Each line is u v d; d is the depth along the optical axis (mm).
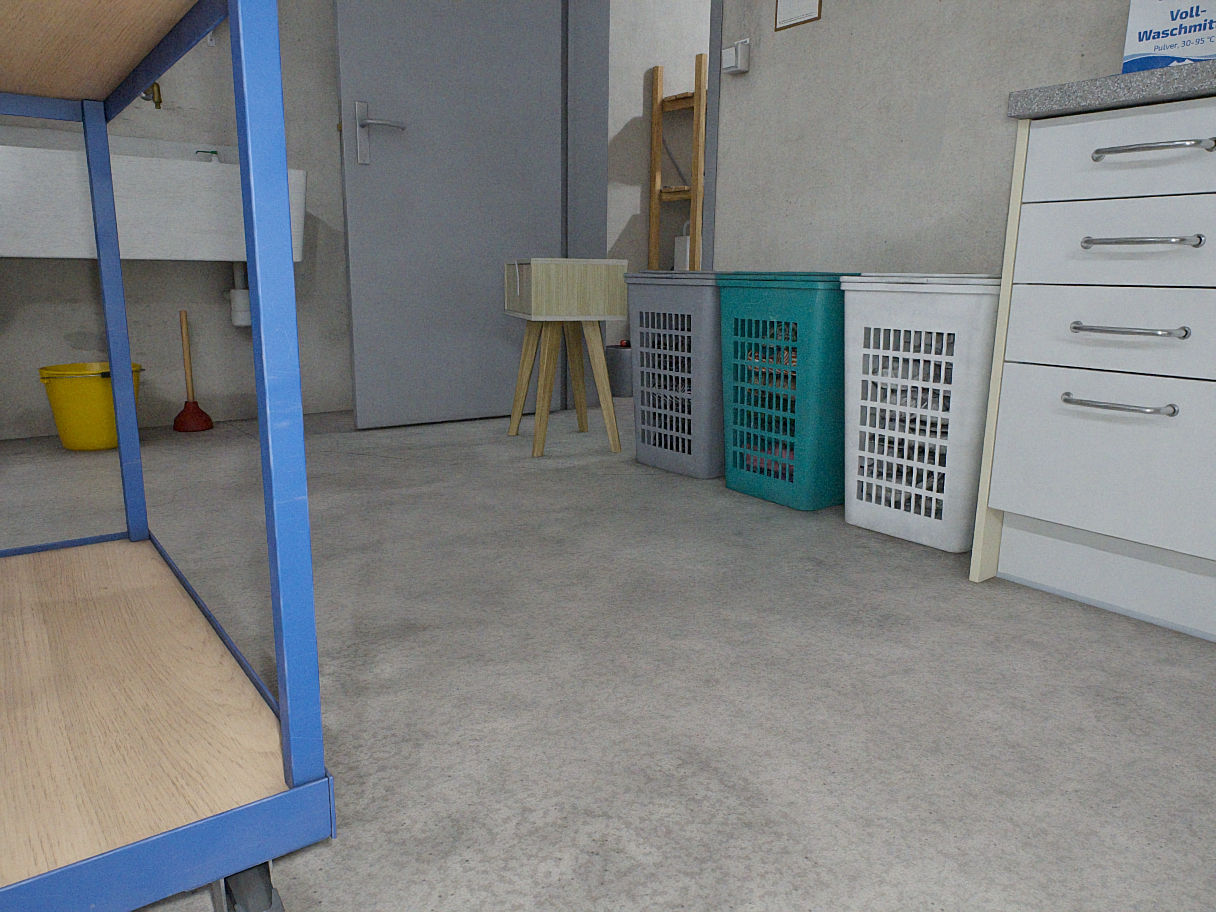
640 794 955
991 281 1639
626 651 1316
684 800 946
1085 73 1803
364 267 2961
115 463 2514
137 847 584
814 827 903
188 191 2554
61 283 2855
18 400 2840
